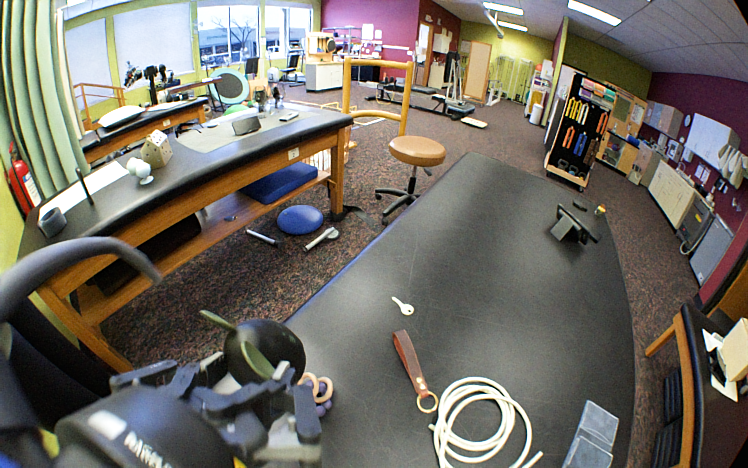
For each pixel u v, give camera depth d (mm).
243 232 1773
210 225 1299
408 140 1764
